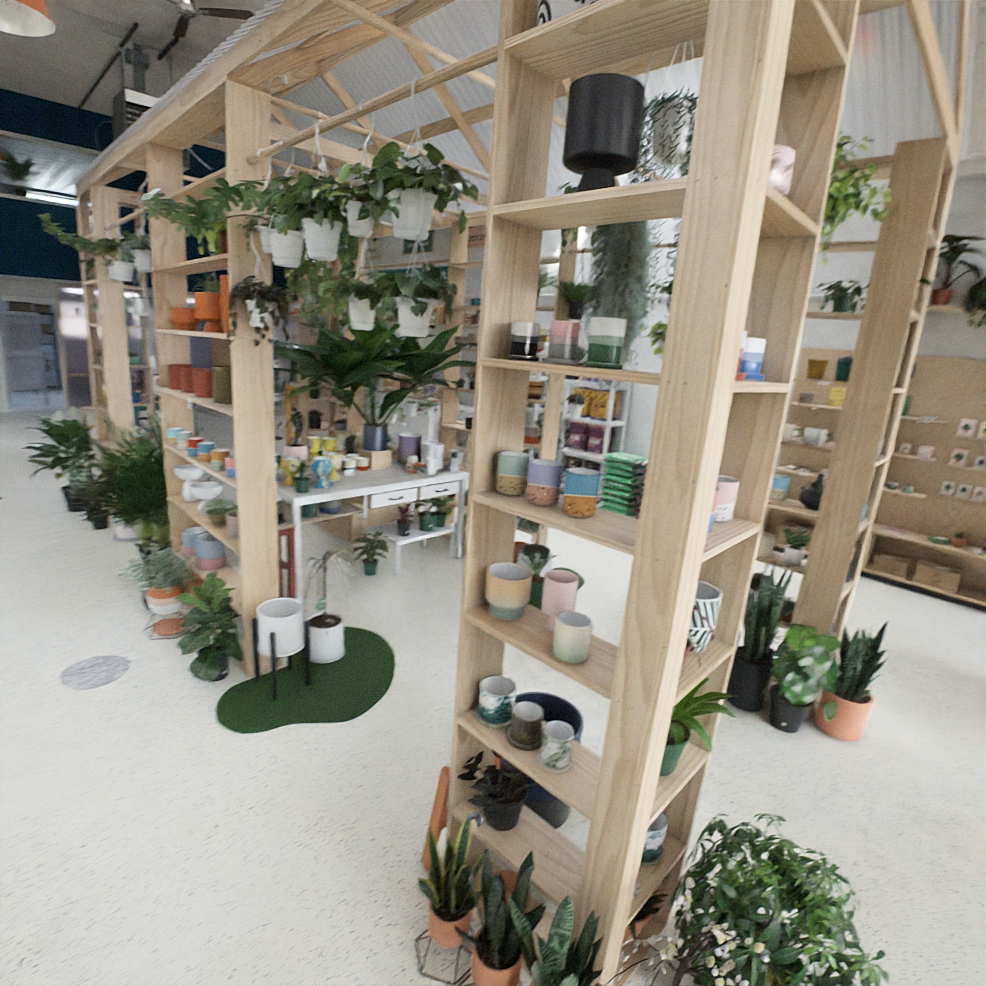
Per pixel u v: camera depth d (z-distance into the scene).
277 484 3.726
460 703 1.598
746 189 0.868
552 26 1.068
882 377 2.385
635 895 1.432
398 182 1.492
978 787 2.383
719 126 0.880
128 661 2.867
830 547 2.631
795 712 2.654
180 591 3.140
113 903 1.630
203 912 1.639
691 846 2.023
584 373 1.136
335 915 1.674
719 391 0.970
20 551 4.076
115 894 1.659
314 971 1.508
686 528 1.024
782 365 1.260
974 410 4.409
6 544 4.177
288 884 1.760
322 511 3.756
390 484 3.955
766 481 1.322
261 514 2.677
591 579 4.442
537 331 1.317
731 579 1.416
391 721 2.599
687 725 1.382
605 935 1.308
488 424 1.407
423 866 1.870
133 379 7.792
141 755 2.241
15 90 8.084
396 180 1.460
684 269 0.958
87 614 3.289
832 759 2.534
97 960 1.465
